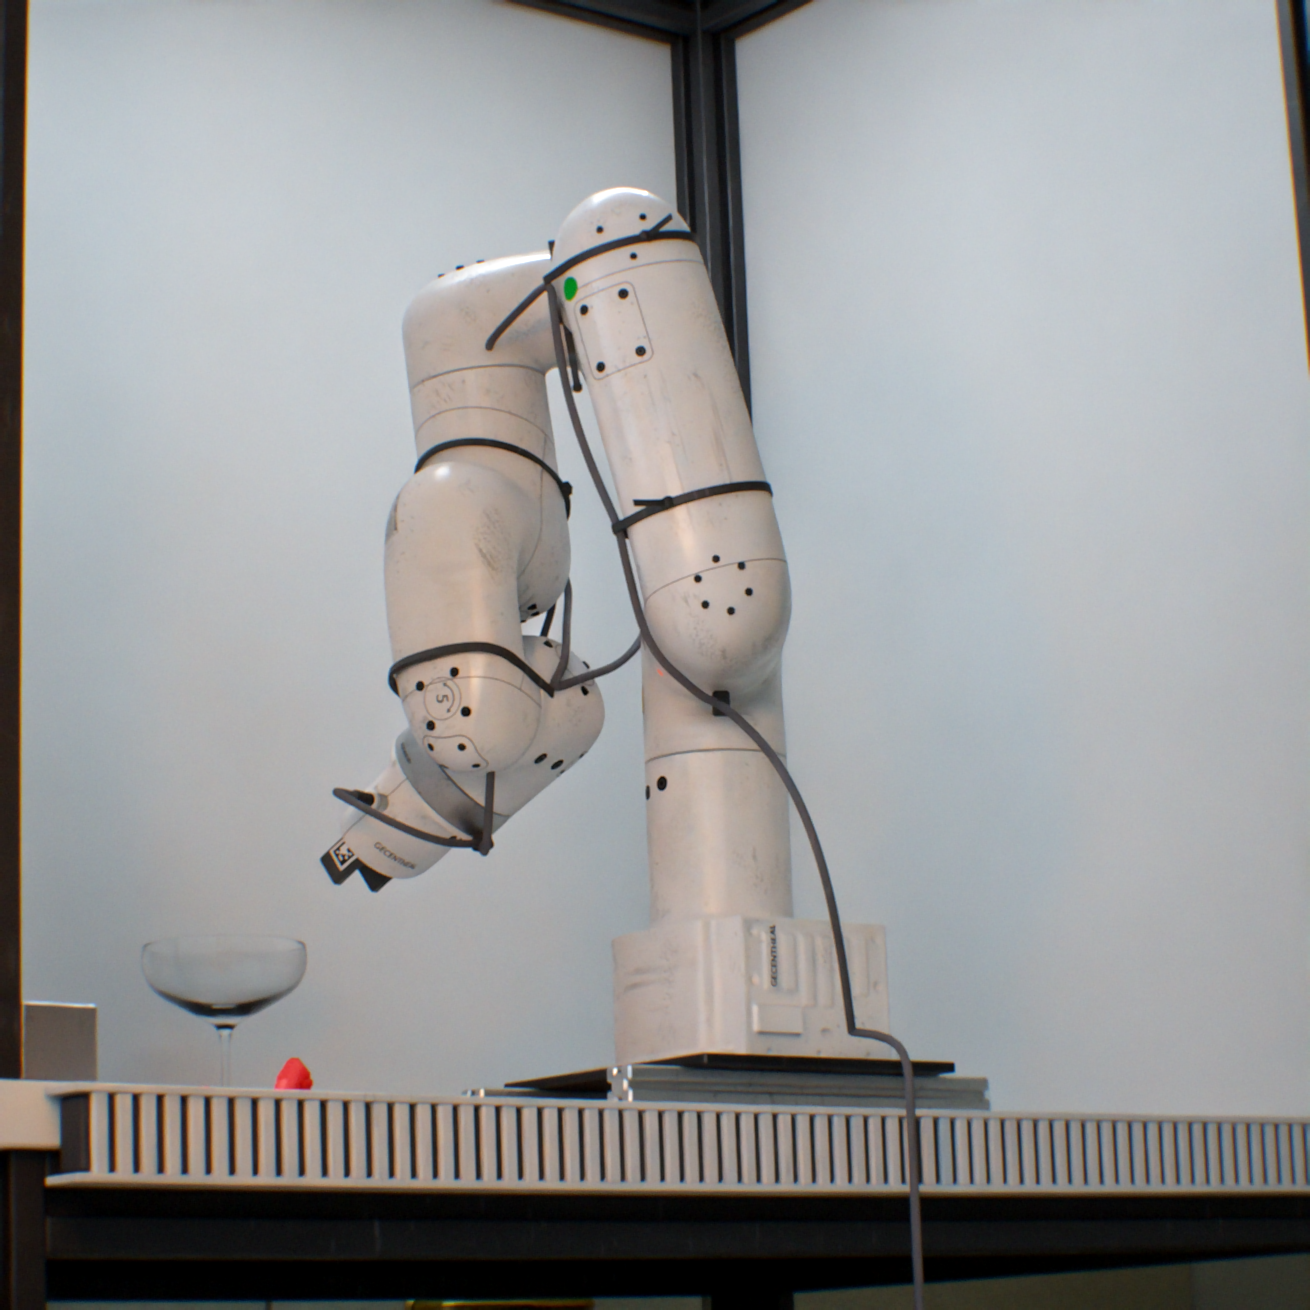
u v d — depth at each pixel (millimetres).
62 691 2350
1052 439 2474
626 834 2639
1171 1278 3173
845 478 2652
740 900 1853
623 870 2630
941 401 2573
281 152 2554
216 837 2406
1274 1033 2247
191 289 2480
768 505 1814
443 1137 1605
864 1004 1840
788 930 1816
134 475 2420
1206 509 2346
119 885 2350
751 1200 1780
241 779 2429
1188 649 2346
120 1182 1492
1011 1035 2444
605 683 2654
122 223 2453
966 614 2527
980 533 2524
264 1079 2393
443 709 1835
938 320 2585
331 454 2531
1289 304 2303
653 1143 1682
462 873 2534
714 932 1810
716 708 1847
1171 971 2327
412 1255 1631
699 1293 2528
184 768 2400
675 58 2815
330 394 2541
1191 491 2359
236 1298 2281
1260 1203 2024
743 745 1873
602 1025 2589
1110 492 2421
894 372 2619
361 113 2609
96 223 2439
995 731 2490
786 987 1806
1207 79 2384
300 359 2530
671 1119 1692
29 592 2348
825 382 2683
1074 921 2406
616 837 2632
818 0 2738
